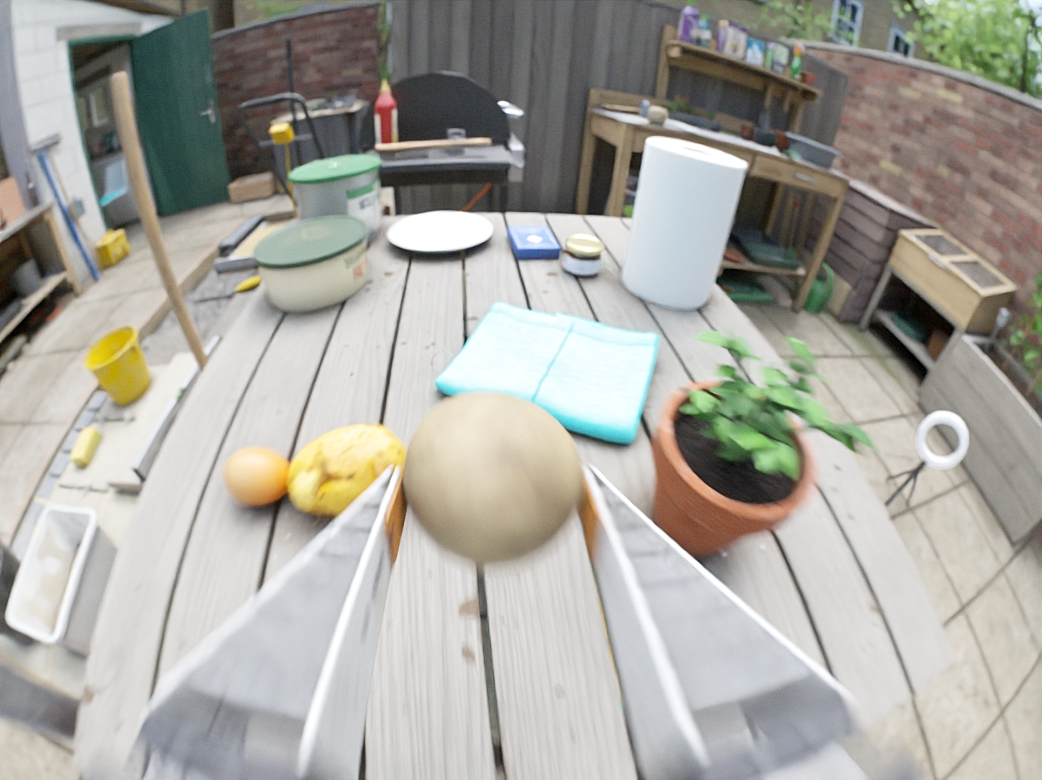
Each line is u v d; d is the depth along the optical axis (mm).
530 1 1375
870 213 1698
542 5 1395
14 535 627
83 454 872
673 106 1675
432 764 167
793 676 58
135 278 2134
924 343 1721
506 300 520
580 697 202
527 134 1849
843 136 2236
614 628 90
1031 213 906
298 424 352
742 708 65
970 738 408
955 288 1287
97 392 1143
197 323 1636
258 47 2871
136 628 186
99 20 1338
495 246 644
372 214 622
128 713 138
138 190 608
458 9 1375
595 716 193
